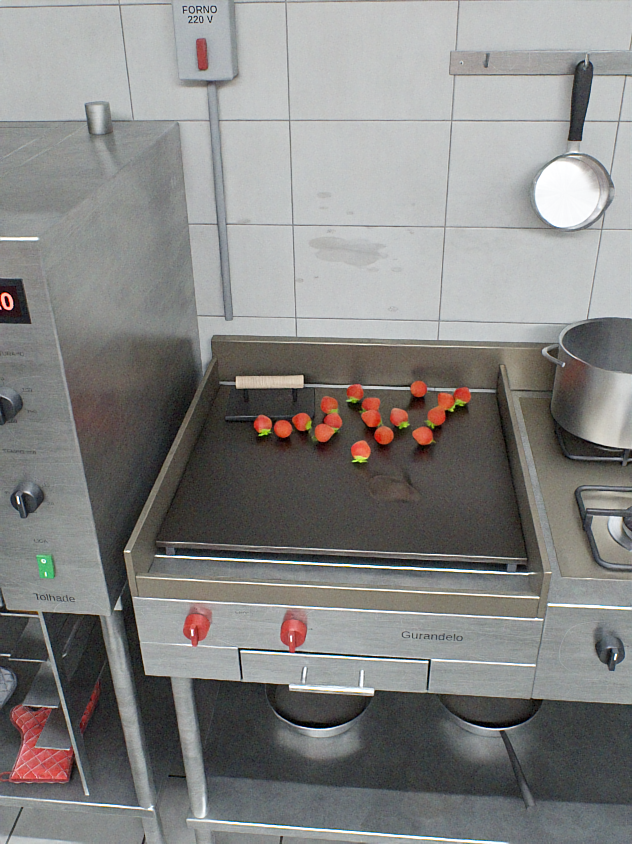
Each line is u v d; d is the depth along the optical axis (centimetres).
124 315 127.8
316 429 156.4
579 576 123.7
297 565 131.7
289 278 169.8
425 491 143.4
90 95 154.9
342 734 176.5
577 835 155.5
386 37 145.0
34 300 100.2
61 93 155.2
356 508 139.5
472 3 140.9
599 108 147.5
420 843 156.6
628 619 118.7
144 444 140.5
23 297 100.0
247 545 131.6
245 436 160.2
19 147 138.6
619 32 141.0
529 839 155.0
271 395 171.7
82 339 110.8
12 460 112.9
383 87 149.3
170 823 183.0
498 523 135.2
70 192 113.0
